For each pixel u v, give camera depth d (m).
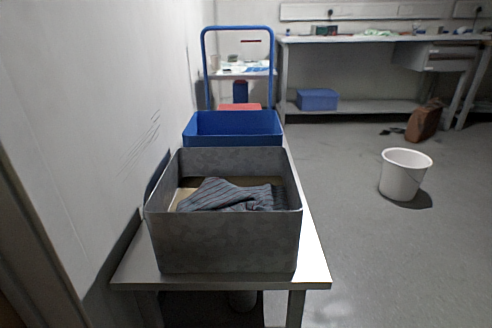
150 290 0.711
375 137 2.592
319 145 2.443
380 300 1.080
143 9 0.898
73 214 0.532
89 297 0.560
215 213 0.571
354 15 2.749
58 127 0.493
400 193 1.643
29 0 0.430
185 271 0.660
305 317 1.022
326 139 2.565
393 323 0.998
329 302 1.076
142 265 0.690
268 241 0.609
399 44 2.765
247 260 0.640
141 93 0.875
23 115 0.400
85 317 0.555
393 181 1.632
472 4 2.695
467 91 3.165
